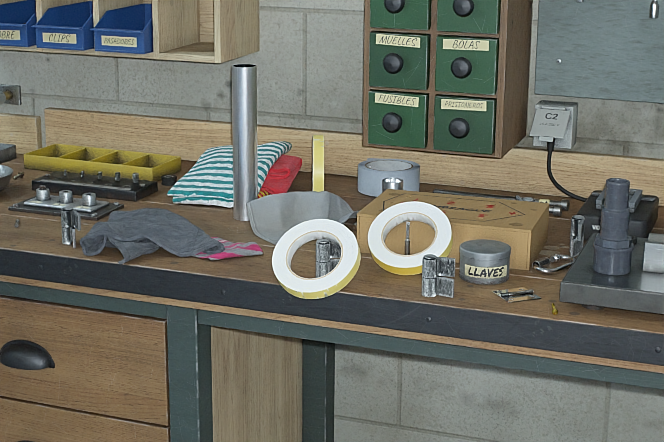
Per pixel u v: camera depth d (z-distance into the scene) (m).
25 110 2.602
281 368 2.343
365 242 1.891
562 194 2.229
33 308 1.961
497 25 2.006
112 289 1.849
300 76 2.369
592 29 2.129
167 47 2.297
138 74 2.489
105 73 2.514
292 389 2.408
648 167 2.164
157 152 2.494
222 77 2.426
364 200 2.195
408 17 2.052
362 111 2.344
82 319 1.934
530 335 1.639
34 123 2.579
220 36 2.220
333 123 2.370
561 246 1.939
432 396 2.439
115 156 2.431
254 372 2.222
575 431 2.354
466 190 2.269
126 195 2.174
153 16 2.255
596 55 2.138
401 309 1.694
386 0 2.025
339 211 2.083
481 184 2.277
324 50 2.340
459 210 1.905
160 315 1.888
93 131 2.534
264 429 2.294
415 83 2.076
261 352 2.243
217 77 2.430
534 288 1.744
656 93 2.119
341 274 1.716
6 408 2.030
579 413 2.342
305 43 2.349
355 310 1.718
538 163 2.231
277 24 2.360
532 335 1.638
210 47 2.341
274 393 2.322
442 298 1.700
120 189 2.178
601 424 2.332
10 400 2.024
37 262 1.884
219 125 2.432
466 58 2.013
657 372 1.595
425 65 2.062
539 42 2.166
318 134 2.364
